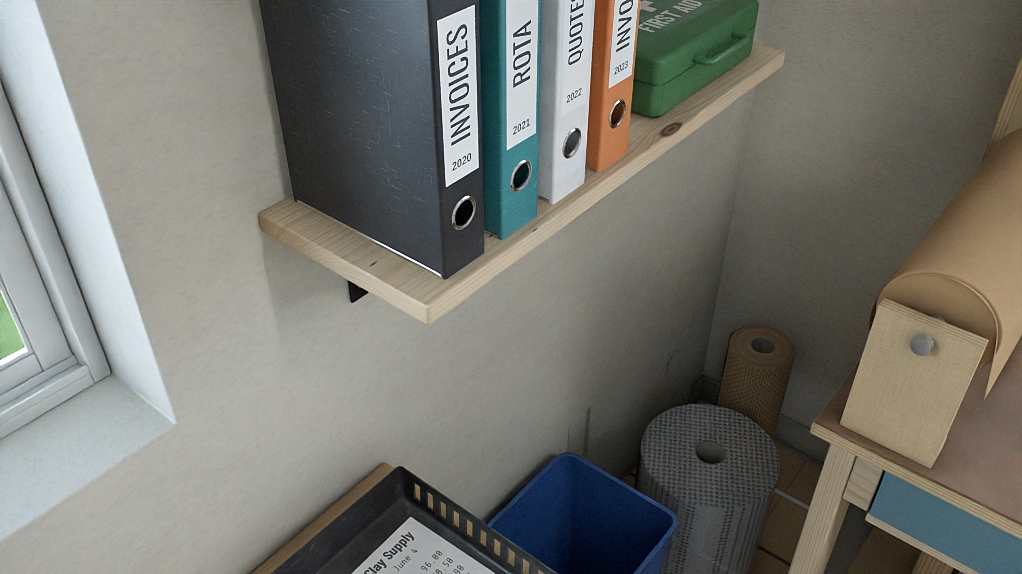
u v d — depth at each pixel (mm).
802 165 1922
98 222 828
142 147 807
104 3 727
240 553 1151
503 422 1595
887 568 1859
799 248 2029
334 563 1181
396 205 841
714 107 1150
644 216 1720
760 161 1984
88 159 771
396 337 1233
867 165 1826
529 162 883
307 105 856
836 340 2087
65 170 818
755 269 2138
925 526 1194
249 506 1128
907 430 1111
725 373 2062
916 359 1054
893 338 1060
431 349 1315
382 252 886
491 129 833
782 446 2330
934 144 1717
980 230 1090
